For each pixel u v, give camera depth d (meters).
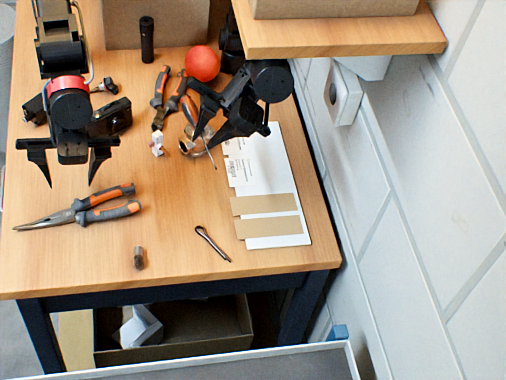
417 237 0.911
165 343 1.727
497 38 0.685
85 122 0.974
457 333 0.814
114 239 1.166
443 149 0.818
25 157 1.260
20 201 1.196
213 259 1.162
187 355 1.634
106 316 1.757
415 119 0.889
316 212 1.252
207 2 1.421
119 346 1.705
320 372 1.061
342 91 1.061
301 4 0.759
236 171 1.286
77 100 0.951
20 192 1.208
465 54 0.749
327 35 0.762
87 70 1.004
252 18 0.767
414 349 0.947
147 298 1.220
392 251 1.001
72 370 1.660
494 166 0.707
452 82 0.783
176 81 1.435
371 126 1.047
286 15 0.768
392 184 0.985
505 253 0.698
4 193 1.204
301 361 1.069
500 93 0.686
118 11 1.393
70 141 0.992
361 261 1.138
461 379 0.816
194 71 1.375
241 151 1.320
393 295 1.009
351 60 0.935
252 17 0.768
